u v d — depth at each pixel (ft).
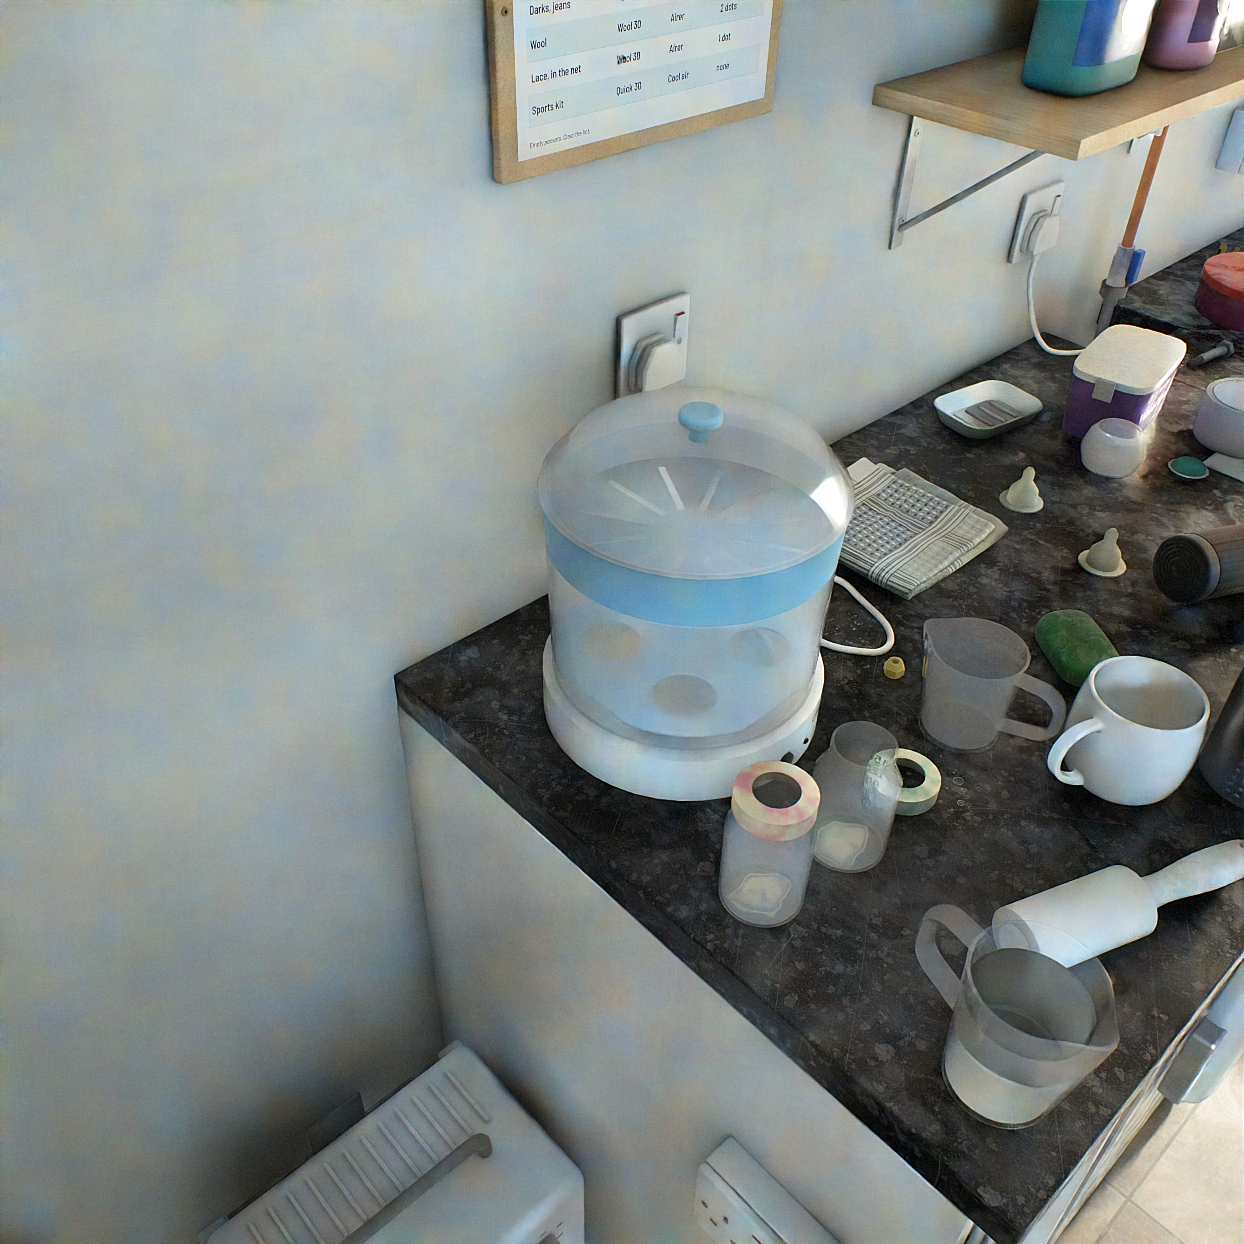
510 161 2.764
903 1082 2.438
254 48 2.264
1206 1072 4.131
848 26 3.412
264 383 2.640
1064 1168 2.303
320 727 3.304
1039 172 4.590
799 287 3.864
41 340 2.253
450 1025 4.496
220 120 2.286
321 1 2.310
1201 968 2.670
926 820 3.003
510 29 2.591
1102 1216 5.121
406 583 3.263
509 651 3.492
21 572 2.455
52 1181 3.449
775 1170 2.905
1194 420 4.684
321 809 3.476
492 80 2.647
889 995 2.599
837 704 3.338
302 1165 3.602
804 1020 2.547
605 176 3.044
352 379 2.801
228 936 3.463
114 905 3.090
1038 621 3.545
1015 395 4.706
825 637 3.572
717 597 2.570
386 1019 4.287
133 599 2.676
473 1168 3.592
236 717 3.067
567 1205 3.578
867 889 2.827
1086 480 4.312
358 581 3.133
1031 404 4.651
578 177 2.983
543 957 3.464
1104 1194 5.196
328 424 2.816
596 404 3.450
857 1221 2.697
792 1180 2.858
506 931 3.603
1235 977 3.958
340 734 3.375
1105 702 3.175
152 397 2.469
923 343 4.610
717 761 2.896
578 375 3.337
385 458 2.991
